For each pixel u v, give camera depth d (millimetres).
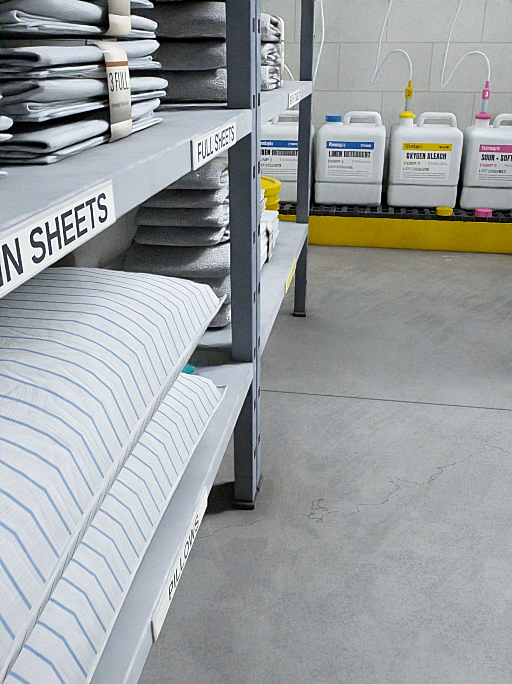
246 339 1063
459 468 1310
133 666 549
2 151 477
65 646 456
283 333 1939
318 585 1024
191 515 725
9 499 385
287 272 1516
